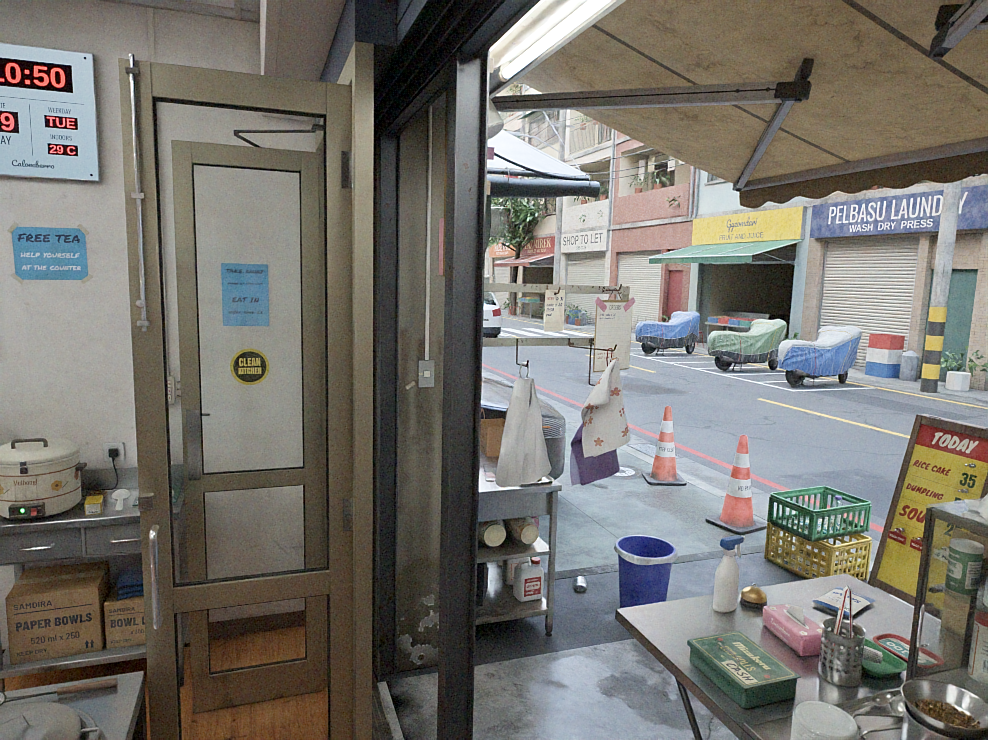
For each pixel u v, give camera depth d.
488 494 3.191
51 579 2.859
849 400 10.805
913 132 3.163
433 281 2.877
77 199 2.879
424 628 3.092
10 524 2.616
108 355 3.001
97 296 2.954
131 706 1.583
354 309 1.700
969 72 2.599
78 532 2.710
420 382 2.913
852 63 2.724
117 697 1.615
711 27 2.763
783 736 1.541
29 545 2.659
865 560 4.138
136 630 2.891
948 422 3.460
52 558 2.692
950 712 1.427
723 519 5.063
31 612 2.732
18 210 2.815
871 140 3.374
